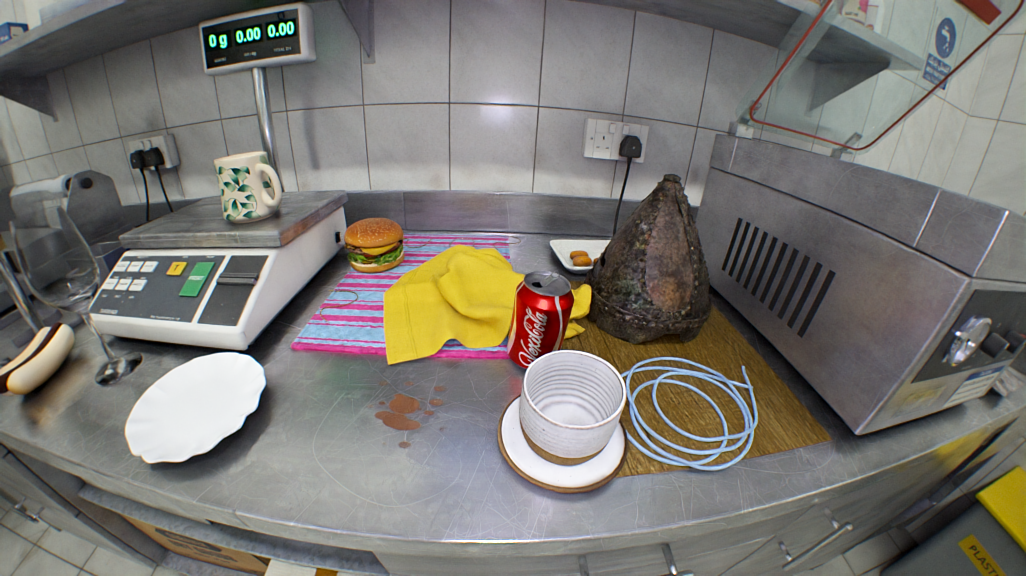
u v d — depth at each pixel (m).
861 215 0.277
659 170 0.761
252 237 0.413
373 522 0.222
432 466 0.273
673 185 0.418
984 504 0.416
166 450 0.227
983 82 0.558
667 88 0.664
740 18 0.493
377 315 0.467
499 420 0.313
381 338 0.421
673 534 0.234
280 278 0.431
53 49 0.372
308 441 0.279
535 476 0.261
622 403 0.252
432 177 0.755
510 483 0.263
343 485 0.246
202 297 0.365
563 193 0.786
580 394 0.324
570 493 0.256
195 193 0.725
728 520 0.233
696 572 0.409
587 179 0.770
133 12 0.365
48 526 0.585
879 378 0.250
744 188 0.477
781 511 0.244
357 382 0.355
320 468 0.257
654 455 0.283
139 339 0.365
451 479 0.263
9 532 0.501
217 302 0.362
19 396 0.229
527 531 0.226
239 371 0.333
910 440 0.265
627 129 0.674
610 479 0.257
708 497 0.246
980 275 0.163
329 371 0.365
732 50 0.613
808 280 0.355
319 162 0.719
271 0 0.487
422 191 0.749
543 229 0.808
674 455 0.286
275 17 0.451
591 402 0.316
